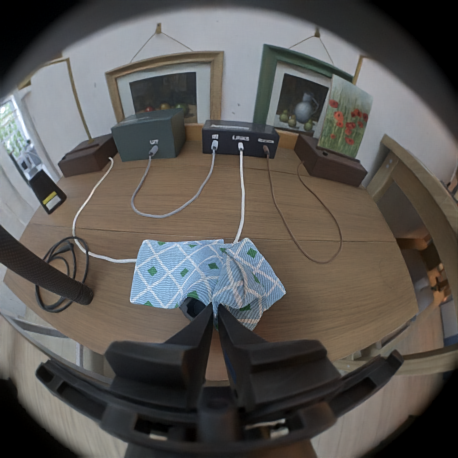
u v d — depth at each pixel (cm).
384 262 18.6
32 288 11.6
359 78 19.4
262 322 14.3
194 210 22.7
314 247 20.0
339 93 19.3
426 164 30.2
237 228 21.3
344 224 23.1
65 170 26.5
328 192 28.0
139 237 19.4
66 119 27.4
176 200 23.8
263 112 33.7
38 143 27.8
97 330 11.7
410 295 14.2
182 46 19.6
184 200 23.9
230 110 34.9
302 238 20.8
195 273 14.1
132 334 12.4
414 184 23.8
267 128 30.6
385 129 28.7
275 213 23.3
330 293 16.0
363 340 11.8
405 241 75.0
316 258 19.0
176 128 27.9
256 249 18.0
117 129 23.9
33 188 14.8
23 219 57.5
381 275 17.1
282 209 23.9
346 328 13.2
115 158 32.6
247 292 9.8
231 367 5.9
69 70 11.2
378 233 22.5
